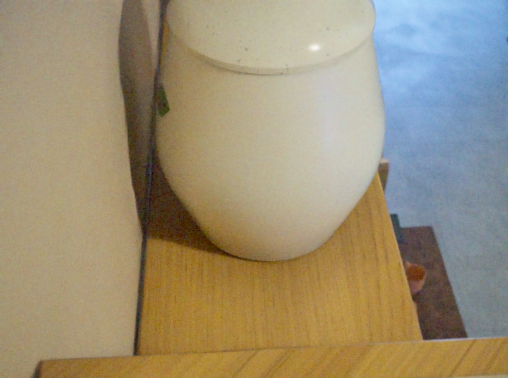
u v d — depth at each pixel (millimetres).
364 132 416
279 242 453
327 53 368
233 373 223
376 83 420
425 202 3228
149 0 631
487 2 4555
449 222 3137
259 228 433
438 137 3565
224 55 367
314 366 225
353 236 508
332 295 469
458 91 3850
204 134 400
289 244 458
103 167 364
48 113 256
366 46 395
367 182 447
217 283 477
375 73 417
